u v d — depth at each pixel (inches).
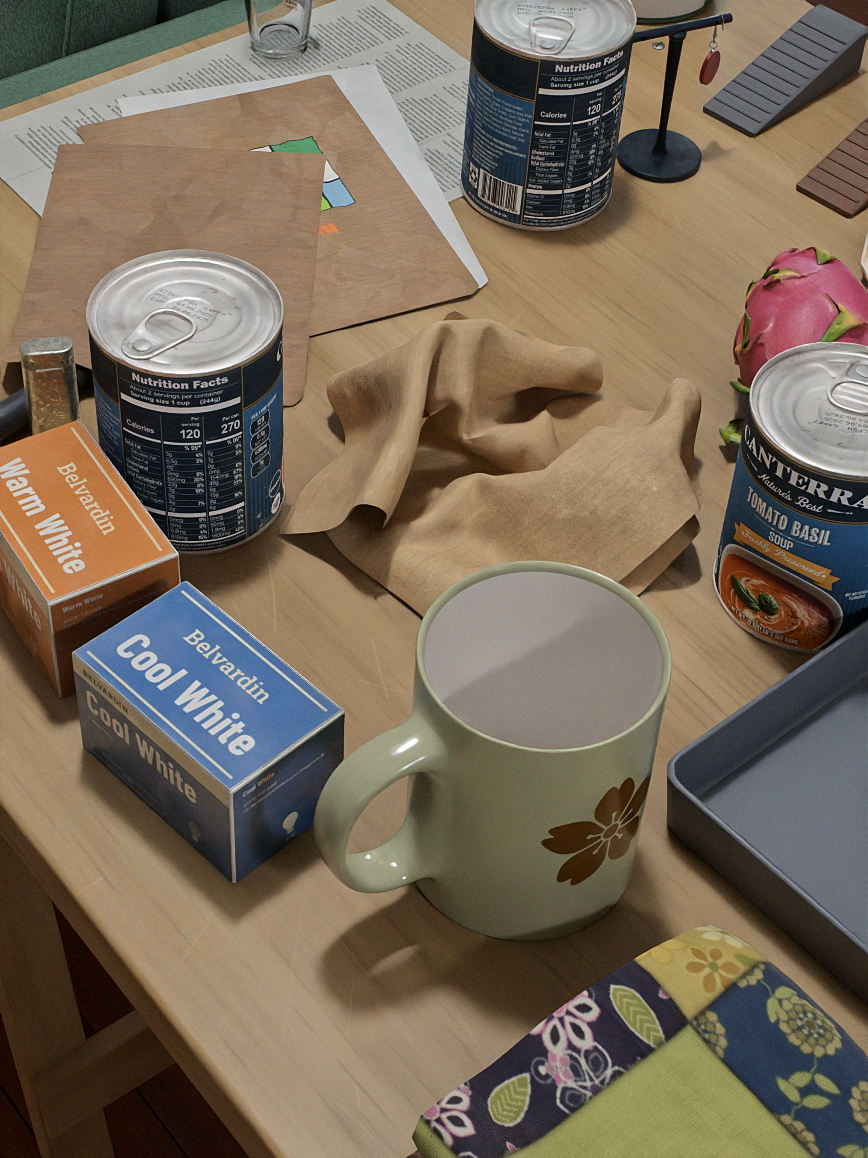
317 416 41.03
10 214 45.13
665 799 34.77
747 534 36.26
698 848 33.77
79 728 35.26
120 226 44.81
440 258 44.52
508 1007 31.83
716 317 43.77
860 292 40.33
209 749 31.96
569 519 37.78
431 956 32.41
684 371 42.50
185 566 38.02
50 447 36.51
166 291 36.72
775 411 35.21
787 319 39.67
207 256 37.40
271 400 36.72
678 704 36.25
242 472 37.15
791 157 47.99
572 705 33.88
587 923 32.82
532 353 39.48
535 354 39.51
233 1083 30.71
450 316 40.70
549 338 43.04
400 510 38.99
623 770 30.16
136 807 34.15
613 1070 29.55
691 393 39.51
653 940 32.80
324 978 32.04
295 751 32.16
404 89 49.16
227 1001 31.68
